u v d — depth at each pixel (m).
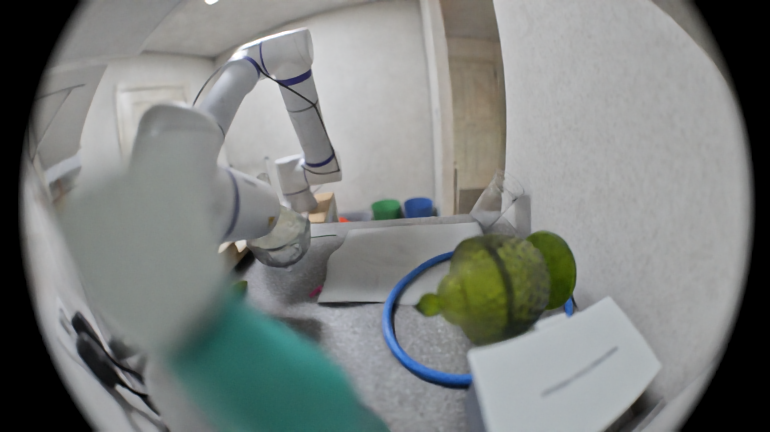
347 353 0.243
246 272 0.418
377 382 0.201
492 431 0.072
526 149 0.422
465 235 0.486
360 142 1.960
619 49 0.099
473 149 3.001
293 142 1.987
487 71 2.509
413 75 1.677
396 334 0.269
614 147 0.167
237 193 0.198
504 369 0.114
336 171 0.964
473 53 2.408
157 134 0.092
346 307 0.325
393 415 0.159
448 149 1.550
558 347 0.112
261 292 0.358
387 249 0.471
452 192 1.687
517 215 0.499
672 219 0.076
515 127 0.457
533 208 0.417
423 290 0.344
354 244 0.502
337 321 0.297
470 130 2.890
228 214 0.182
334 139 1.960
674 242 0.071
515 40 0.341
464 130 2.911
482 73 2.525
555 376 0.091
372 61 1.642
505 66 0.428
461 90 2.668
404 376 0.206
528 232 0.443
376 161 2.027
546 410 0.070
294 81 0.563
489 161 3.058
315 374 0.055
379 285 0.366
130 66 0.541
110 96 0.445
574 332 0.118
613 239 0.179
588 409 0.051
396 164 2.027
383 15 1.442
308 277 0.401
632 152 0.135
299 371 0.050
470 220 0.550
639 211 0.131
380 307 0.320
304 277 0.401
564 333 0.122
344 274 0.381
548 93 0.294
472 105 2.736
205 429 0.052
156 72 0.858
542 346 0.120
